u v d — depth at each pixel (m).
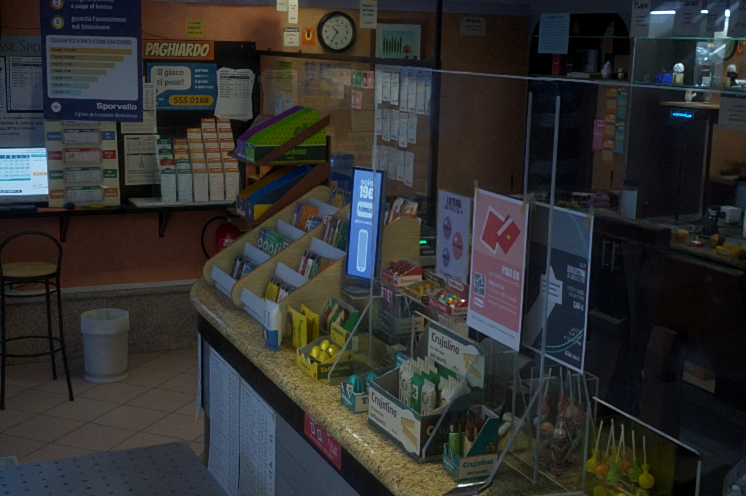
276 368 2.764
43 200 6.029
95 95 3.369
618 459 2.025
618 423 2.352
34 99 6.040
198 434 5.264
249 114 6.550
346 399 2.493
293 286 3.115
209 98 6.452
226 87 6.477
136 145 6.327
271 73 6.598
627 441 2.267
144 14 6.214
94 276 6.385
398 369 2.393
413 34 6.931
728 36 5.330
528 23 7.279
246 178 6.660
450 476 2.103
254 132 3.850
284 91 6.654
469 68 7.158
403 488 2.058
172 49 6.303
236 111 6.521
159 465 2.963
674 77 5.841
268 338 2.911
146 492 2.786
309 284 3.044
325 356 2.677
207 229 6.619
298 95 6.697
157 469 2.939
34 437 5.167
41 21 3.335
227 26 6.429
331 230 3.327
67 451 5.006
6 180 5.947
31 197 6.004
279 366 2.777
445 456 2.134
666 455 2.181
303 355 2.744
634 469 1.972
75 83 3.366
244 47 6.484
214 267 3.613
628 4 6.045
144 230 6.457
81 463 2.962
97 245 6.357
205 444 3.652
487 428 2.081
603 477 1.975
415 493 2.025
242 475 3.167
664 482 2.117
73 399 5.689
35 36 5.971
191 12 6.324
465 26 7.085
